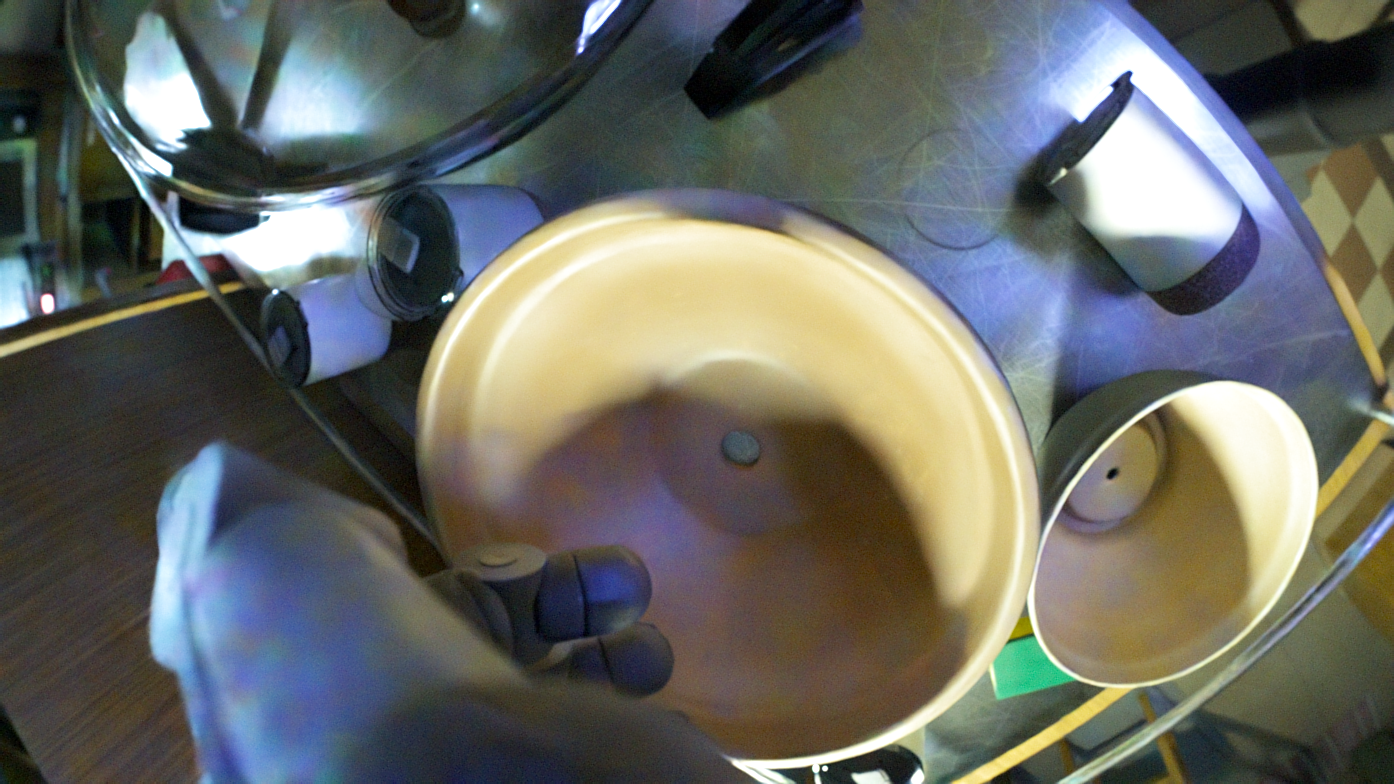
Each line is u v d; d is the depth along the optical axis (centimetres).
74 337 21.6
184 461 25.4
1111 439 16.2
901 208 24.6
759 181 25.9
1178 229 15.4
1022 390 26.3
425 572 34.7
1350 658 105.8
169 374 28.0
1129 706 141.0
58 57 54.5
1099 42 17.9
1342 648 106.3
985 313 25.4
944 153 22.9
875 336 20.6
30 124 48.3
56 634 12.2
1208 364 22.2
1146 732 24.5
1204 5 56.5
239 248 38.5
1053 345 24.9
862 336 21.5
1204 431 20.8
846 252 14.5
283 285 38.1
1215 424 19.8
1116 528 26.7
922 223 24.6
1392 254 64.9
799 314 23.4
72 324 22.3
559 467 29.6
